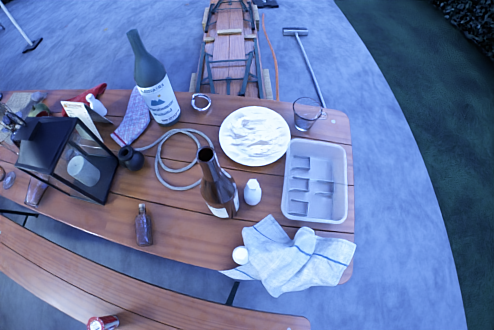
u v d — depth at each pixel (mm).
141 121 626
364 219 1248
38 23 2908
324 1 2601
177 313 645
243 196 533
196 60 1930
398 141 1507
